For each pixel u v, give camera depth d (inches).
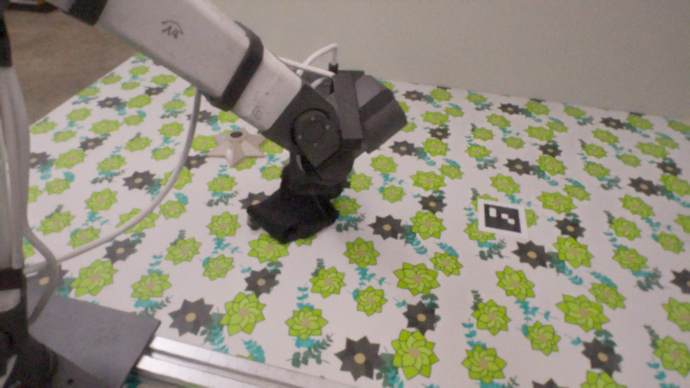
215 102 12.06
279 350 19.23
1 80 8.54
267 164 29.74
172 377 16.61
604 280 22.70
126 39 9.90
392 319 20.59
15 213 10.42
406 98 37.54
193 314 20.52
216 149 30.09
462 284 22.28
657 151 32.23
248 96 12.37
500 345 19.67
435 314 20.86
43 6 150.95
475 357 19.20
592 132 34.05
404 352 19.30
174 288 21.64
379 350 19.35
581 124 34.95
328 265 23.03
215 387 16.34
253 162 29.87
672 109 35.72
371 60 39.36
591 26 32.96
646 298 21.87
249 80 12.00
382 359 19.02
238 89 11.98
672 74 33.86
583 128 34.48
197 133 32.49
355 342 19.62
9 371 13.71
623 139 33.39
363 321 20.47
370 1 35.76
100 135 31.98
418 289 21.97
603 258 23.89
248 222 24.99
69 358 16.81
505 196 27.76
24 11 154.13
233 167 29.33
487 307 21.24
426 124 34.31
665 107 35.75
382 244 24.29
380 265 23.12
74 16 8.89
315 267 22.91
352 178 28.79
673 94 34.87
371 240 24.51
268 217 24.65
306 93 13.15
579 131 34.11
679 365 19.10
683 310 21.35
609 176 29.69
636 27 32.23
